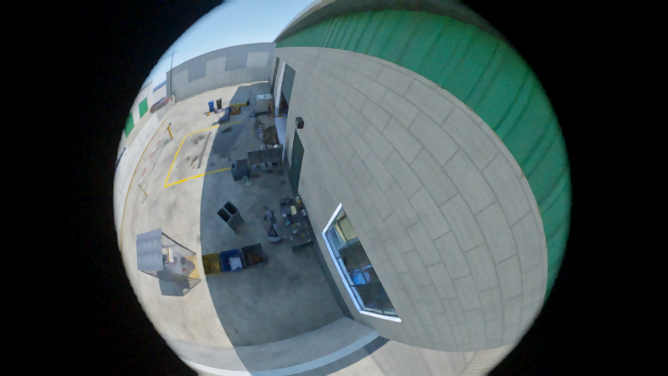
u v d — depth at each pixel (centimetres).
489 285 48.8
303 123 287.5
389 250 141.5
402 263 127.2
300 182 391.8
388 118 109.4
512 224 39.9
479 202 61.1
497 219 50.0
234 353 112.5
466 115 55.2
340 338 199.4
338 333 226.4
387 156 122.0
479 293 54.9
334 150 199.3
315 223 342.9
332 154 207.2
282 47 480.1
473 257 64.9
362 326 227.0
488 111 40.6
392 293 144.9
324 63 170.0
